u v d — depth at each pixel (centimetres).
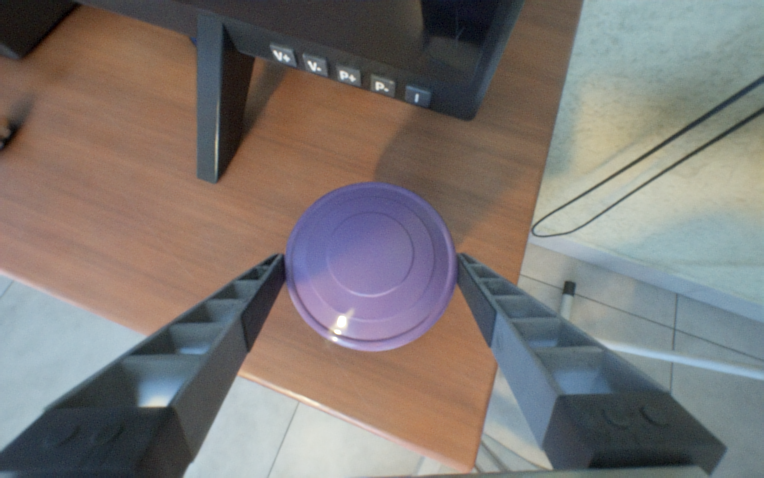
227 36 18.0
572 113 46.4
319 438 73.7
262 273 12.8
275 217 20.8
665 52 34.9
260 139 22.8
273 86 24.4
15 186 21.4
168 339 8.8
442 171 22.1
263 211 21.0
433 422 17.0
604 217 66.9
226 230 20.5
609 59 37.7
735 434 74.8
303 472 71.5
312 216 14.0
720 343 81.5
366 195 14.0
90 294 19.1
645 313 83.7
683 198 53.8
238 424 74.5
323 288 12.4
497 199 21.4
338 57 16.7
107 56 25.2
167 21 19.0
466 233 20.6
